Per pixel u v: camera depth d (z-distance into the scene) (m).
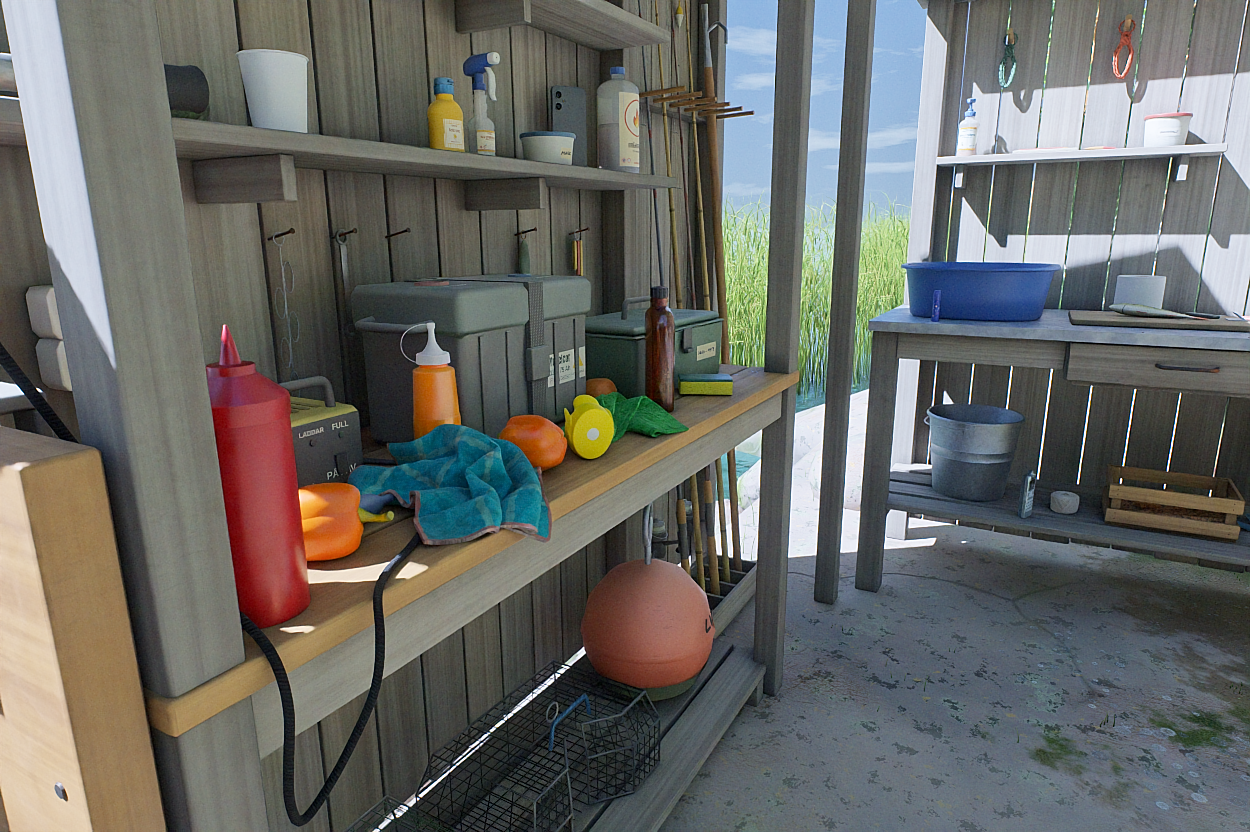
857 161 2.052
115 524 0.518
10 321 0.830
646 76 1.961
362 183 1.219
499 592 0.877
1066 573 2.562
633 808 1.425
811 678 1.977
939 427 2.378
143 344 0.490
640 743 1.560
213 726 0.563
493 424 1.114
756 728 1.781
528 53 1.541
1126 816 1.507
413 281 1.165
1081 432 2.545
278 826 1.217
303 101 0.934
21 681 0.513
